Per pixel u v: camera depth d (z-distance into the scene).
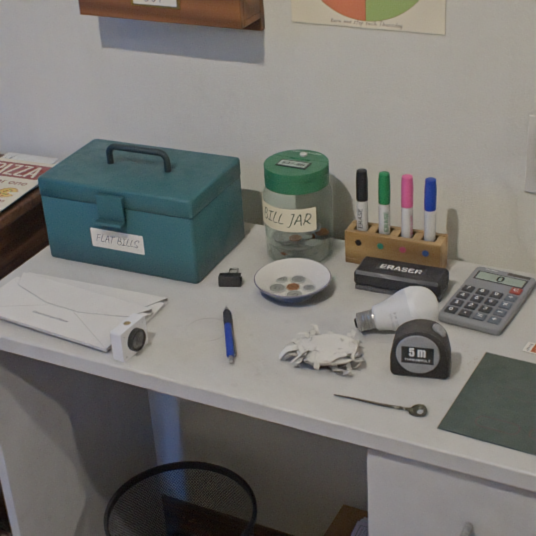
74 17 1.741
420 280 1.475
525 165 1.492
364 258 1.541
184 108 1.720
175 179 1.566
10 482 1.675
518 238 1.548
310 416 1.273
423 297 1.386
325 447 1.909
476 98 1.482
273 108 1.642
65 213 1.611
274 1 1.560
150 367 1.383
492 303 1.441
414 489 1.259
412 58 1.499
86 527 1.895
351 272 1.567
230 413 1.983
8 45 1.833
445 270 1.494
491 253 1.579
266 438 1.968
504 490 1.198
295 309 1.486
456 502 1.238
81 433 1.830
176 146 1.762
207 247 1.571
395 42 1.500
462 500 1.233
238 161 1.618
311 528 2.020
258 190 1.725
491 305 1.440
